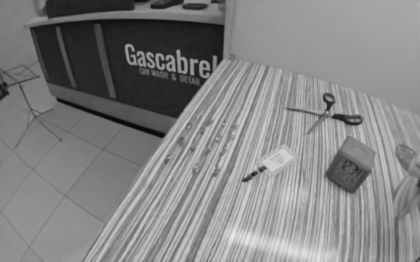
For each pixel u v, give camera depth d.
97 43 1.192
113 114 1.609
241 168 0.441
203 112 0.565
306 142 0.494
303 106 0.595
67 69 1.476
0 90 2.036
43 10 1.258
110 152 1.498
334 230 0.334
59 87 1.708
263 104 0.595
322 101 0.618
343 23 0.557
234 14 0.680
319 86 0.680
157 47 1.083
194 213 0.369
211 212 0.371
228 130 0.519
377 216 0.341
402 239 0.290
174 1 0.959
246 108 0.580
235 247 0.324
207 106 0.583
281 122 0.543
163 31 1.009
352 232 0.325
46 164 1.375
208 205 0.381
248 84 0.666
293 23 0.628
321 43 0.633
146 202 0.380
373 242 0.302
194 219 0.360
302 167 0.442
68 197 1.201
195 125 0.530
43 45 1.428
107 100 1.528
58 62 1.487
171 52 1.074
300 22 0.617
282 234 0.338
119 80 1.347
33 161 1.382
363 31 0.542
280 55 0.719
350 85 0.679
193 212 0.370
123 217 0.354
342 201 0.376
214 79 0.682
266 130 0.522
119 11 0.968
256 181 0.419
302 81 0.696
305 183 0.413
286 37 0.669
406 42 0.482
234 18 0.690
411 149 0.465
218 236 0.338
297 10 0.595
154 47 1.089
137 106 1.442
